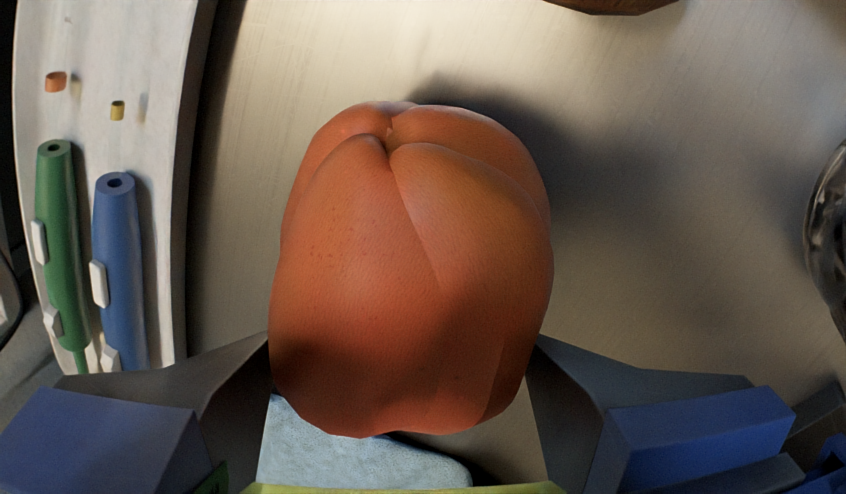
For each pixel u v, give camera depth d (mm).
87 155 174
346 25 133
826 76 108
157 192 176
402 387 102
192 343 225
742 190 134
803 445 165
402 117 105
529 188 109
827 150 119
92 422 62
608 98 130
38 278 205
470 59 133
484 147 106
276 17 135
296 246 97
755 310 155
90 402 66
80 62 150
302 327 96
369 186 90
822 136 118
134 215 171
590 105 133
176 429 65
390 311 91
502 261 92
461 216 90
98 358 258
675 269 154
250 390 102
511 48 129
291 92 148
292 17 134
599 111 133
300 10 133
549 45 126
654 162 137
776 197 132
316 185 96
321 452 222
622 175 141
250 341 117
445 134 103
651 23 116
